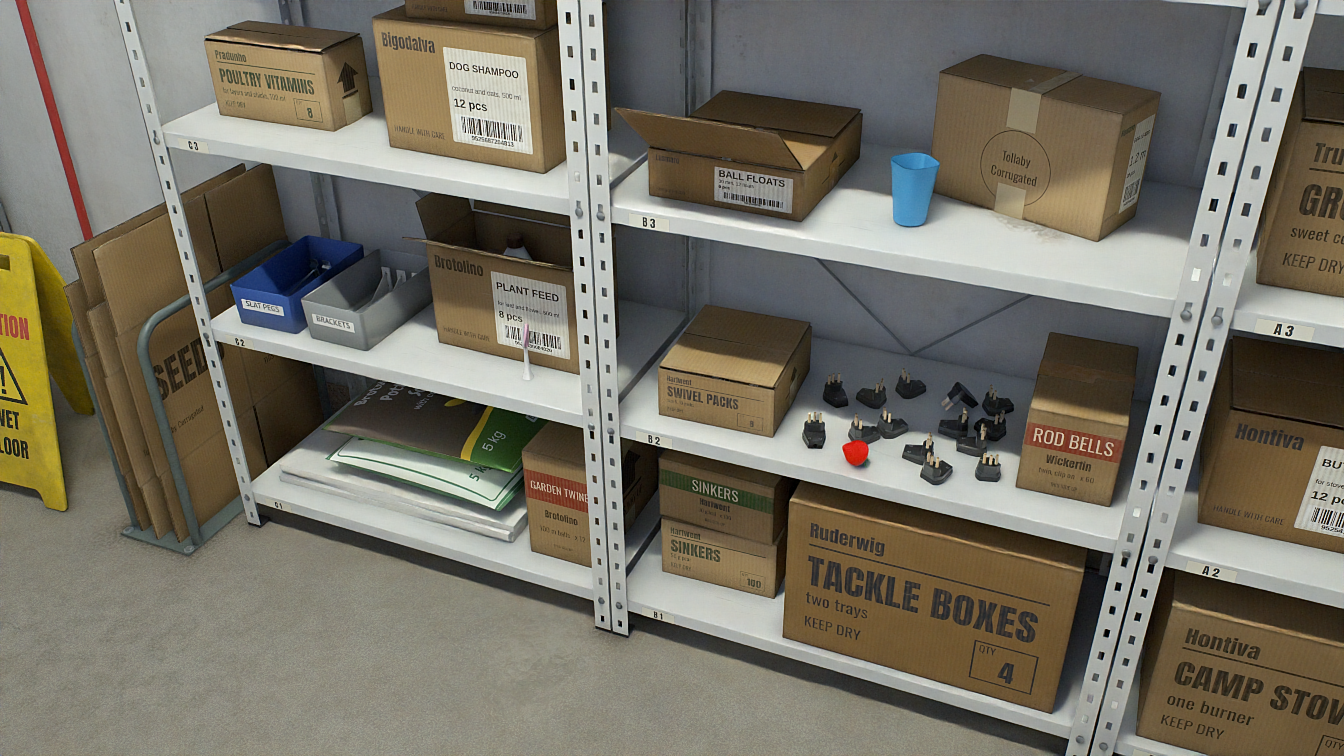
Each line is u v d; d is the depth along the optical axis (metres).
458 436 2.421
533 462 2.304
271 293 2.332
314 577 2.521
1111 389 1.879
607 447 2.125
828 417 2.104
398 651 2.332
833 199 1.888
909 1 1.976
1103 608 1.876
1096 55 1.902
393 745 2.130
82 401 3.020
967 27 1.959
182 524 2.606
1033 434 1.861
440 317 2.304
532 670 2.286
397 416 2.477
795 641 2.210
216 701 2.222
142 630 2.386
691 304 2.404
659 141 1.822
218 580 2.514
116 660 2.315
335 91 2.147
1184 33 1.836
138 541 2.627
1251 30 1.390
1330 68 1.781
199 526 2.657
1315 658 1.806
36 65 2.748
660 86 2.234
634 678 2.267
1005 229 1.786
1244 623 1.823
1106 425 1.806
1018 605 1.965
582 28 1.731
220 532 2.653
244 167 2.675
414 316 2.435
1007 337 2.209
